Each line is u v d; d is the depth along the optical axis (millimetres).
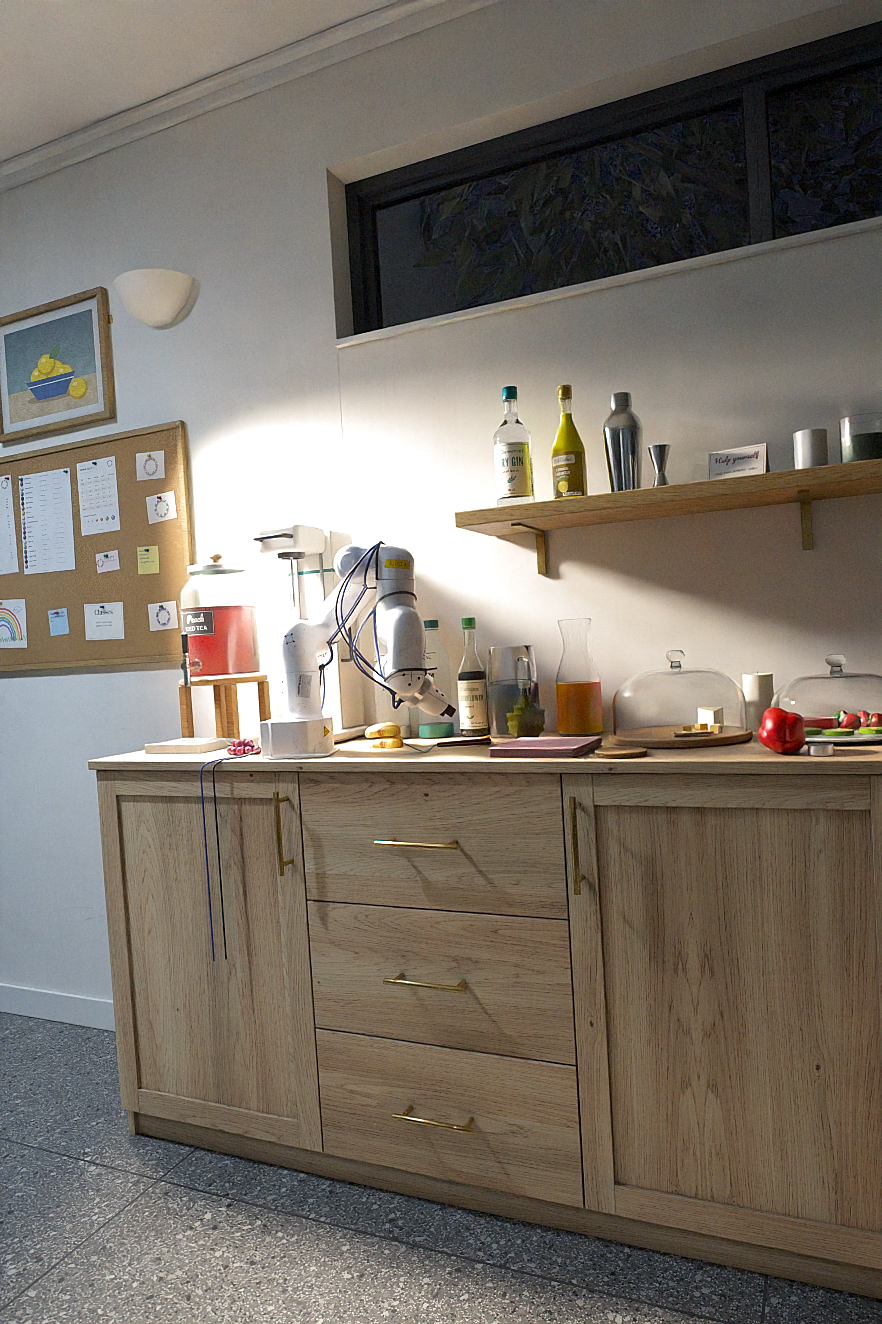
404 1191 1727
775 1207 1415
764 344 1767
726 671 1829
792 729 1395
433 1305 1427
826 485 1560
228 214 2283
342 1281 1495
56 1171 1872
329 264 2168
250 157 2247
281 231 2220
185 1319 1426
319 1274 1515
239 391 2296
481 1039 1607
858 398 1702
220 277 2303
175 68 2191
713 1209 1448
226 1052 1862
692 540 1844
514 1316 1393
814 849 1365
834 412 1721
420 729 2006
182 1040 1911
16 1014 2748
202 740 2069
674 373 1842
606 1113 1516
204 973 1876
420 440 2090
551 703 1989
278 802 1718
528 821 1548
